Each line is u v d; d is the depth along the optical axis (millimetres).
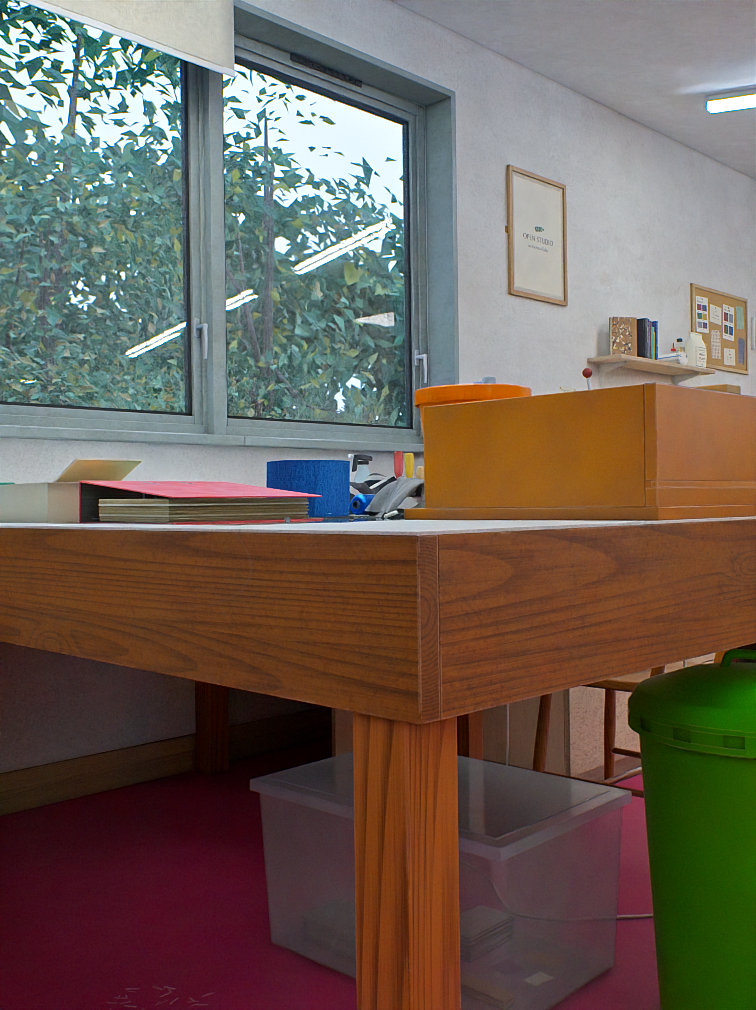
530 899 2265
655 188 5641
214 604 1223
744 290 6417
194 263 3607
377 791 1044
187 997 1836
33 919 2193
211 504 1649
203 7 3391
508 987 1857
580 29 4252
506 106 4685
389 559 1011
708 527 1406
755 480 1516
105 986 1882
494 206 4616
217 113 3619
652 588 1297
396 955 1028
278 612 1137
